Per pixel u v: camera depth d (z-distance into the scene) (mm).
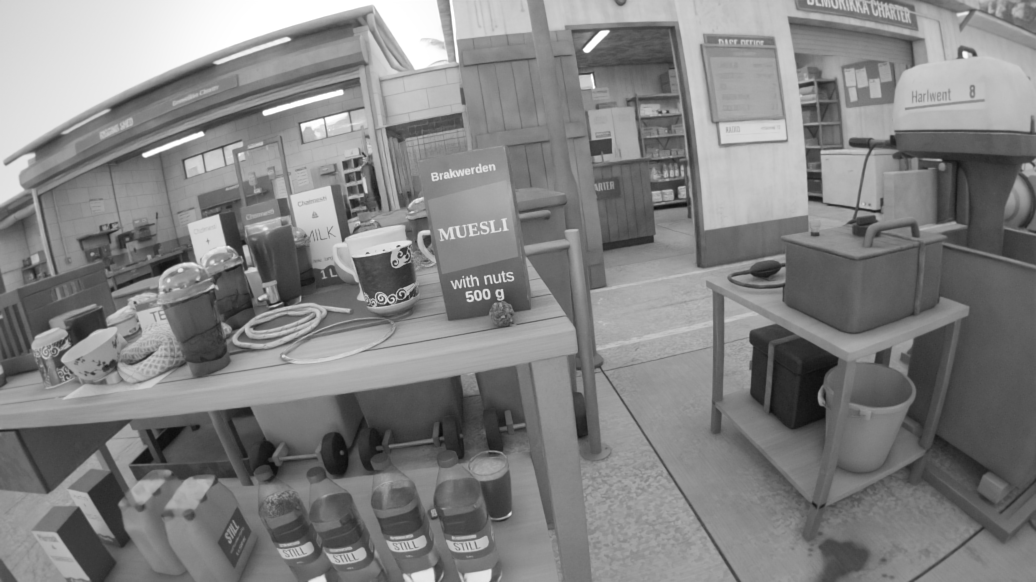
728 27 3010
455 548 713
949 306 797
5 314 563
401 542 720
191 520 711
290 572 806
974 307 820
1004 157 700
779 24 3023
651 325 2559
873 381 1013
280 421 1622
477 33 2892
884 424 840
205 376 455
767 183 3388
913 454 902
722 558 962
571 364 1672
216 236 809
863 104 4965
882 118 4701
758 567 893
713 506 1142
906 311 802
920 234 815
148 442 1619
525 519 923
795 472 1009
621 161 4465
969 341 845
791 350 1162
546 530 880
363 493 1077
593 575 1002
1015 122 642
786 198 3439
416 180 4515
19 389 496
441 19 3729
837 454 834
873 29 3116
